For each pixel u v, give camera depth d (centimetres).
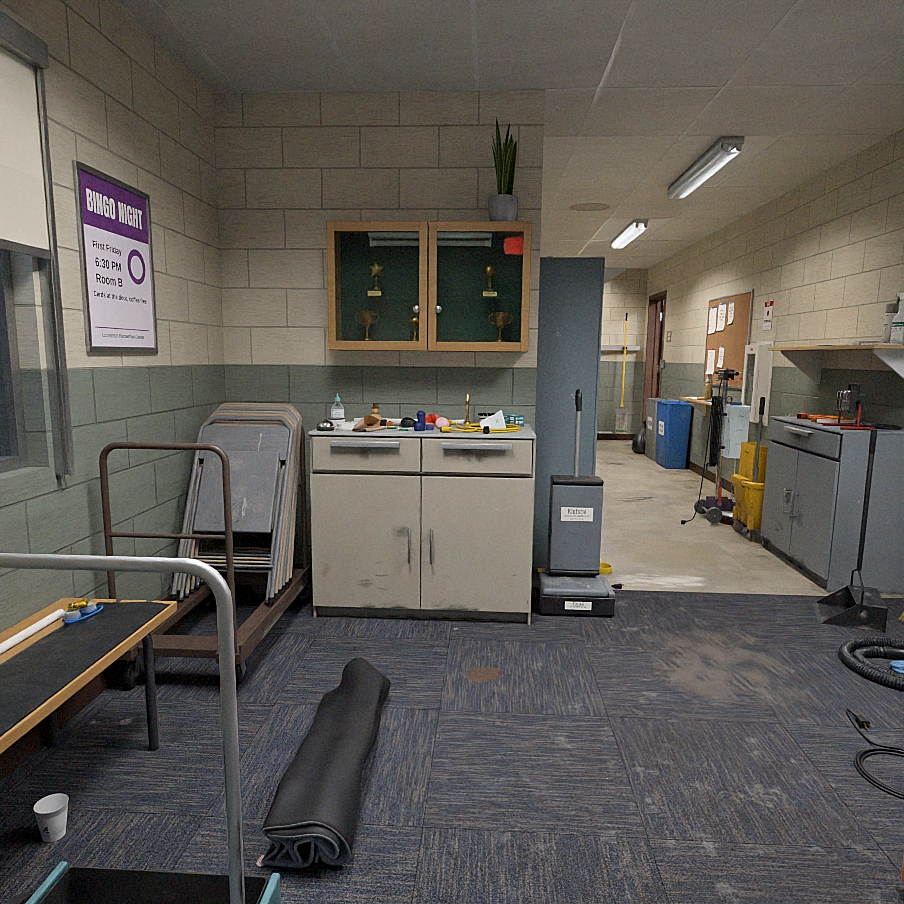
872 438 317.7
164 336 295.3
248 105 341.1
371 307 351.1
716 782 202.3
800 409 500.4
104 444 250.8
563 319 376.2
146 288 277.8
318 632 308.2
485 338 350.2
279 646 293.0
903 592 367.5
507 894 159.4
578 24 267.0
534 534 396.4
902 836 180.2
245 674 262.6
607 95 339.1
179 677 264.1
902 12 255.1
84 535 239.4
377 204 345.0
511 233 340.2
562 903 156.9
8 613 201.9
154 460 288.6
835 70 306.9
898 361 356.5
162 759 210.8
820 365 469.7
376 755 214.1
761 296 576.6
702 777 204.7
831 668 277.9
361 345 330.7
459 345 327.9
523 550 311.9
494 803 191.7
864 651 285.8
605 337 1014.1
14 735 147.4
